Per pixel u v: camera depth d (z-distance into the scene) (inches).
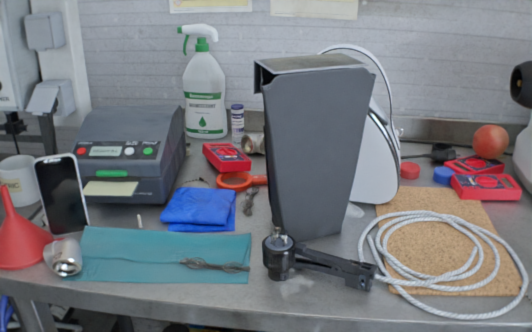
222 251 29.54
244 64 46.14
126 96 49.26
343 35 43.63
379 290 26.23
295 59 27.36
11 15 35.45
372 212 33.83
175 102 48.89
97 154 33.33
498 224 32.12
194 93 44.07
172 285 26.65
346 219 33.02
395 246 29.77
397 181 32.83
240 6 43.48
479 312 24.27
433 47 42.97
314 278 27.28
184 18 44.72
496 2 40.19
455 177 36.36
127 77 48.25
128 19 45.38
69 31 36.74
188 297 25.75
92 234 30.57
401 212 32.99
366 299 25.57
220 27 44.73
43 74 38.75
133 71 47.87
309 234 30.47
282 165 27.44
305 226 30.08
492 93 44.13
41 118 42.80
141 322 64.91
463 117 45.67
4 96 37.76
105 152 33.47
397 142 32.98
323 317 24.53
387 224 31.61
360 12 42.44
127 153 33.20
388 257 28.02
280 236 26.94
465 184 35.36
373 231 31.63
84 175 33.31
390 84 45.18
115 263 28.34
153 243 30.16
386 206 34.26
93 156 33.20
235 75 46.77
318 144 27.73
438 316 24.17
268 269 26.44
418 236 30.73
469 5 40.71
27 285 26.60
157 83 48.16
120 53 47.13
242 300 25.58
